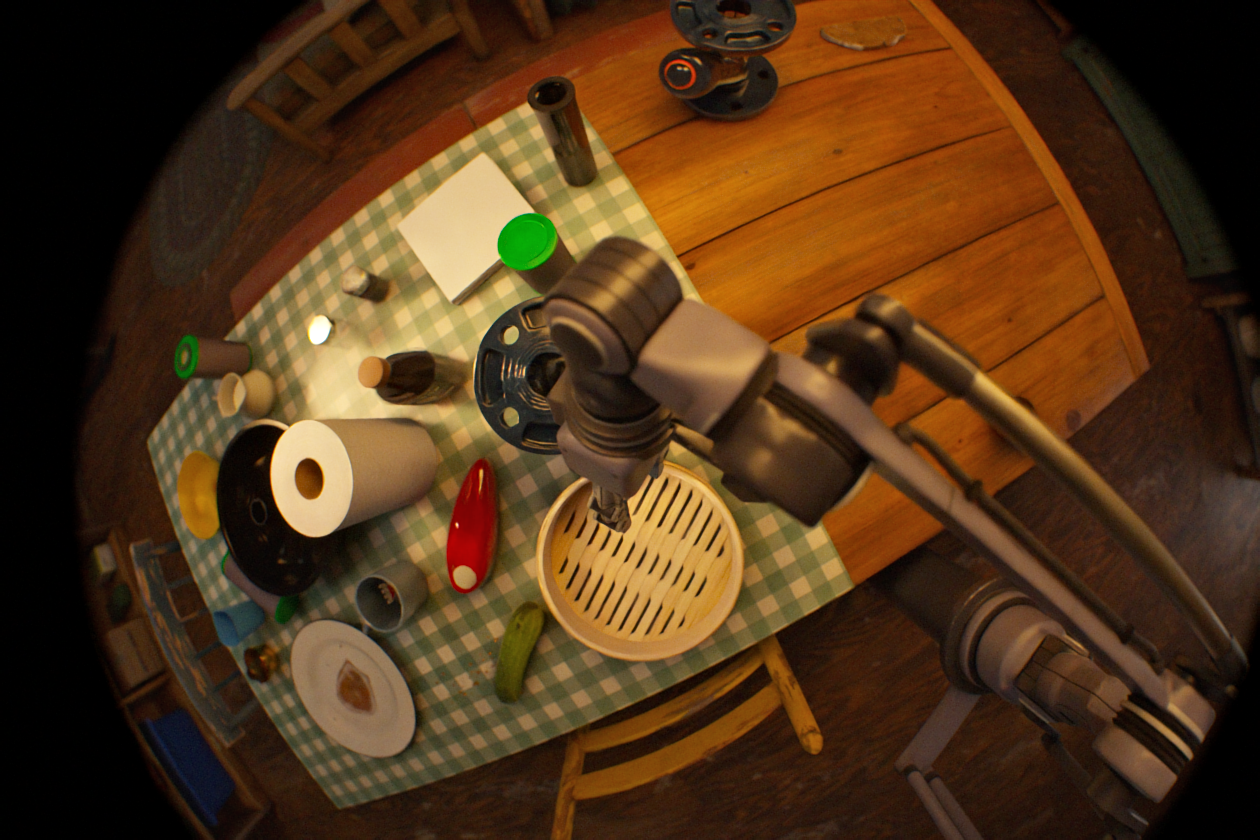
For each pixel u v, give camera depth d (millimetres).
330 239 683
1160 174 1236
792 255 699
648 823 1603
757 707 688
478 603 743
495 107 944
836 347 220
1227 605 1581
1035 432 176
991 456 729
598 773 726
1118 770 180
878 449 218
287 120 1063
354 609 744
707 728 720
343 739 750
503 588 741
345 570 737
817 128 677
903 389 719
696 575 723
